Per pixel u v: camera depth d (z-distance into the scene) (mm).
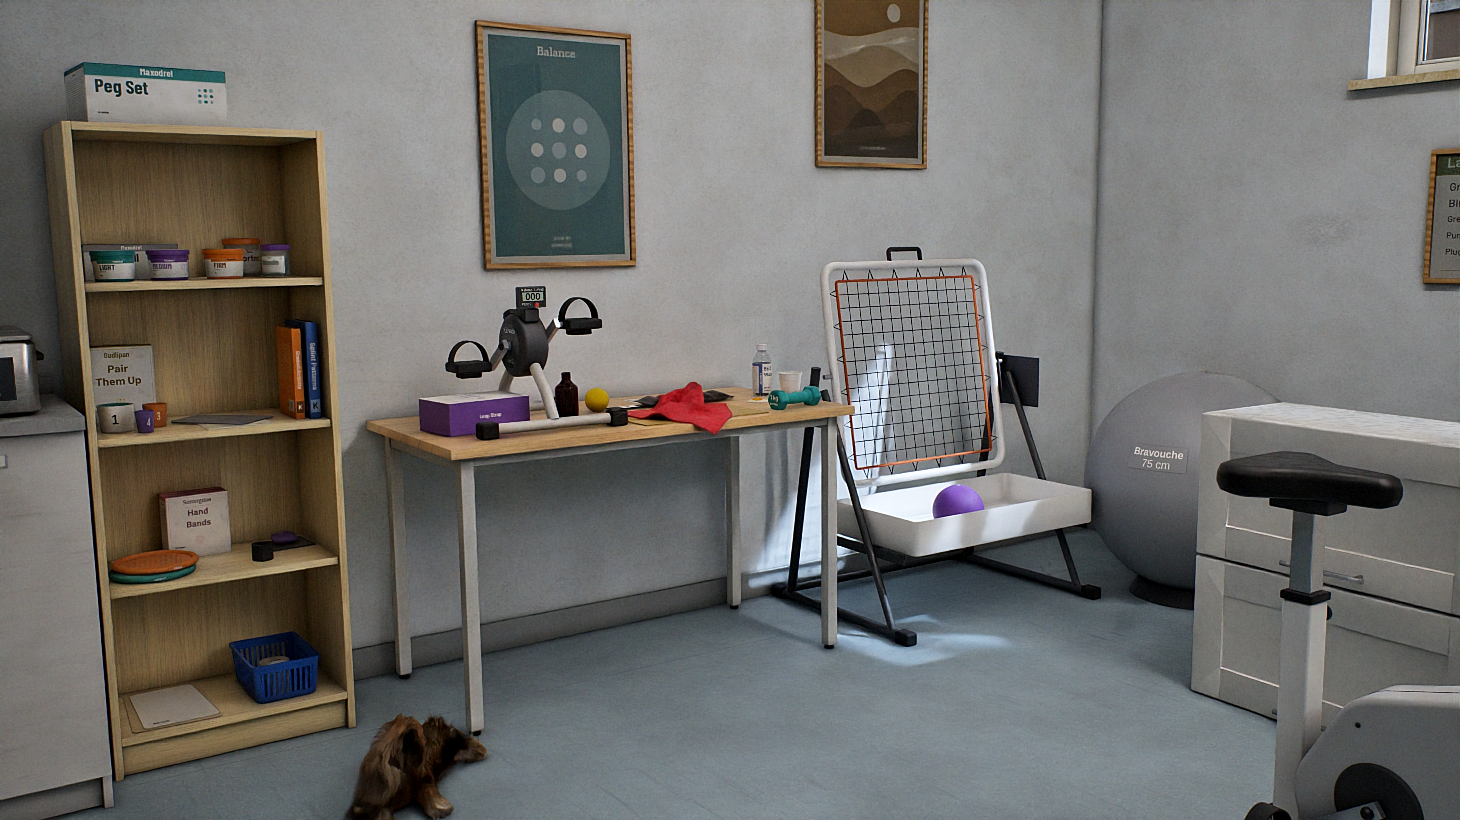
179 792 2890
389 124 3495
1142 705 3347
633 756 3055
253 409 3347
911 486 4747
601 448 3304
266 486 3390
